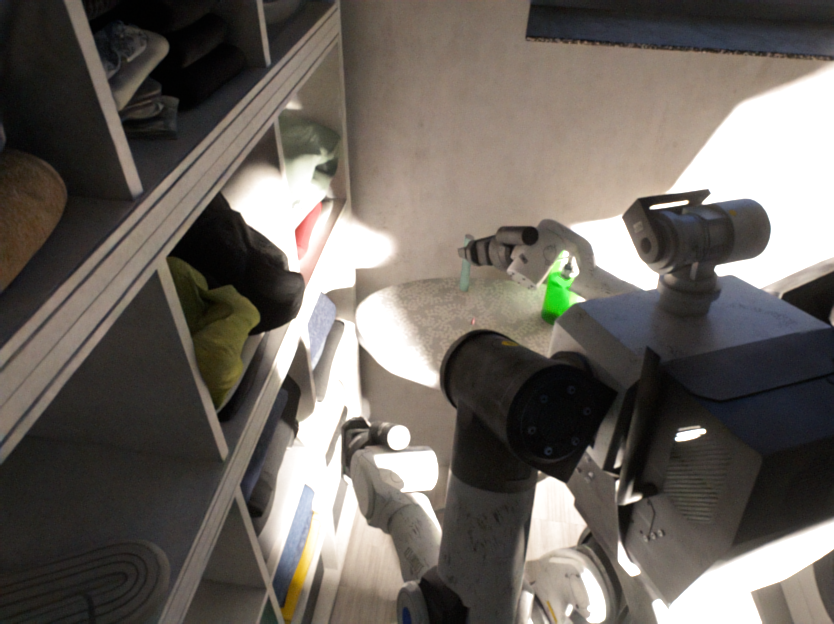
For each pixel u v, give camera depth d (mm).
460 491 558
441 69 1149
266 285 846
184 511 699
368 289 1561
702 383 498
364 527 1880
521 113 1185
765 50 1048
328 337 1425
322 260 1116
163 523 687
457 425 565
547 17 1183
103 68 454
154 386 662
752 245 560
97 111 438
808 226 1261
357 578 1755
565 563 819
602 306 622
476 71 1142
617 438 548
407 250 1456
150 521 689
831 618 1433
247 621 973
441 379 597
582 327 605
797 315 591
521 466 542
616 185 1260
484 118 1203
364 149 1289
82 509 698
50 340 399
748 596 682
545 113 1178
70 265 422
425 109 1208
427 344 1256
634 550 617
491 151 1249
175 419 701
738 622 671
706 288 580
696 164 1204
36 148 468
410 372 1222
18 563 647
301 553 1316
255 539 919
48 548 661
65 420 738
